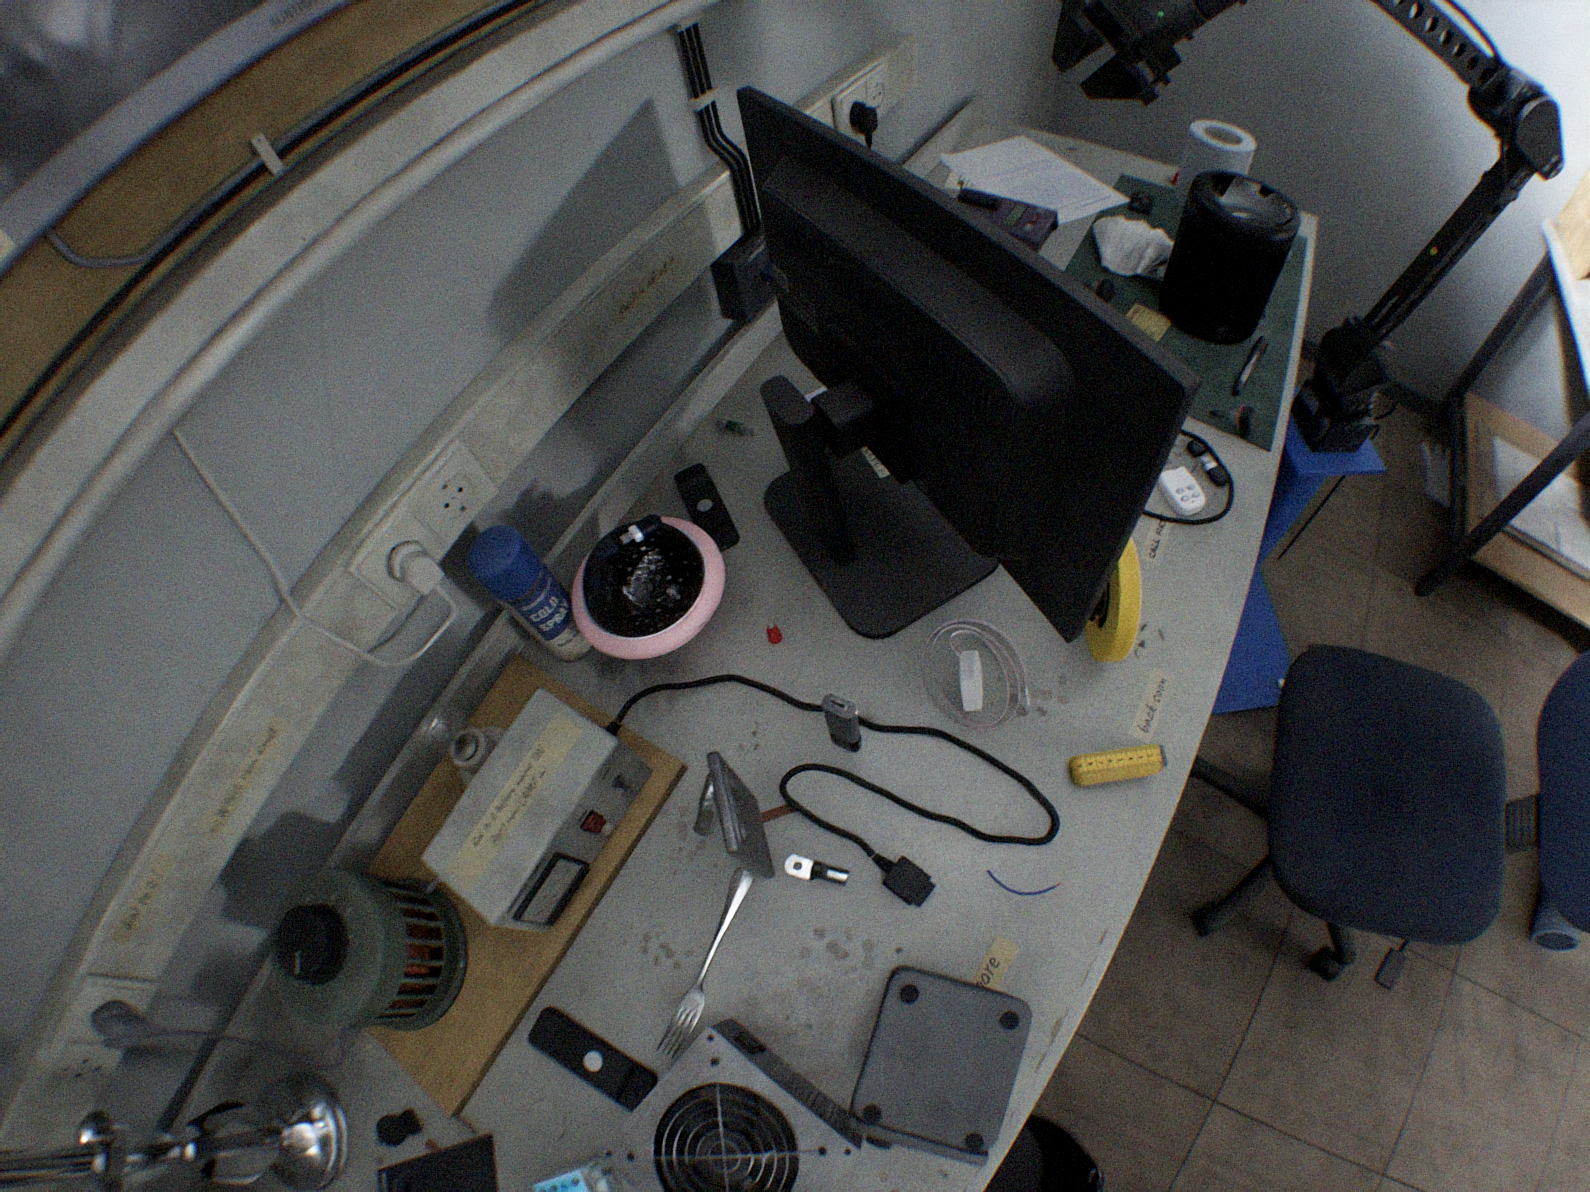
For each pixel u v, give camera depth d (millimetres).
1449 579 1379
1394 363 1562
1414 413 1617
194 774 444
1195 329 809
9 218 156
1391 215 1254
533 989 571
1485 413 1370
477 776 565
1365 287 1457
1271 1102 992
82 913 395
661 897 613
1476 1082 888
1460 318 1317
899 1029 391
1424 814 793
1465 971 996
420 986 540
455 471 562
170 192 280
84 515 291
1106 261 893
